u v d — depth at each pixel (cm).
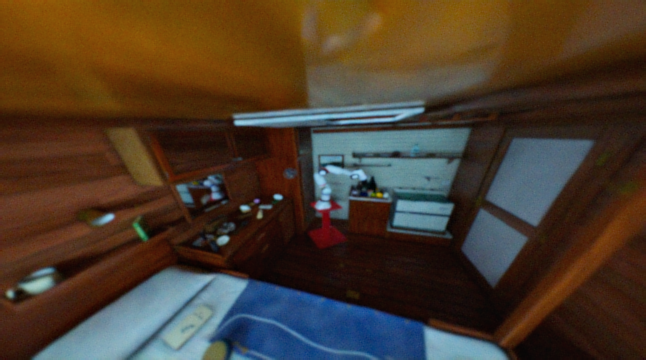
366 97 41.1
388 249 213.0
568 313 91.3
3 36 9.8
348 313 88.1
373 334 78.4
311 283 168.1
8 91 20.9
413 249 211.4
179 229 129.9
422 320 131.9
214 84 22.5
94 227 86.8
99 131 87.1
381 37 12.2
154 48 12.1
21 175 67.9
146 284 99.8
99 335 73.9
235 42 11.8
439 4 9.0
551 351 97.6
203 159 116.8
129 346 71.8
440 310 138.8
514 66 21.3
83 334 74.7
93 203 86.9
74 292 81.8
